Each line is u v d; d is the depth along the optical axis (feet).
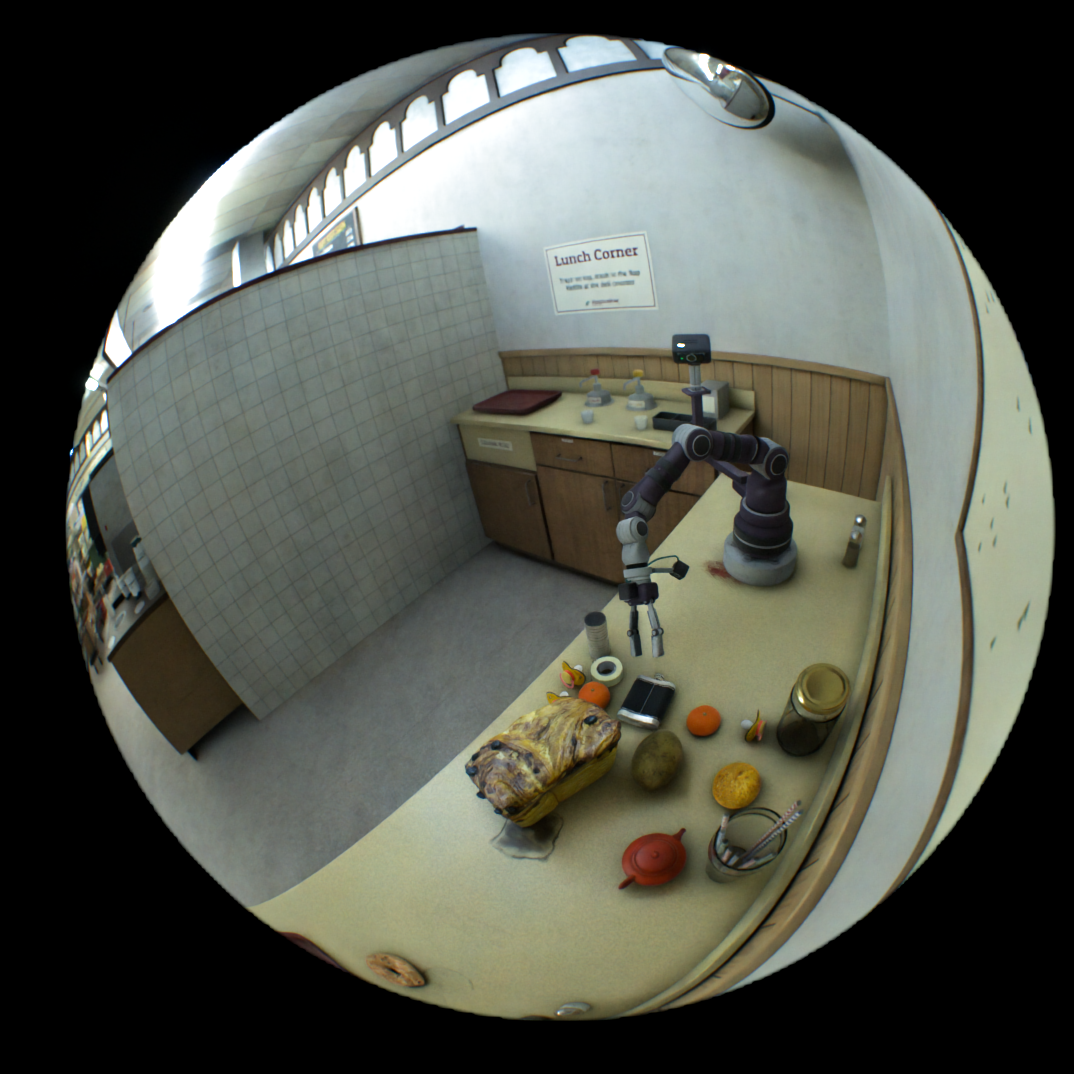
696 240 5.009
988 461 0.583
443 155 6.276
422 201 7.361
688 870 1.358
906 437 2.474
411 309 6.687
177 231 4.513
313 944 0.729
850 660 2.096
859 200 2.965
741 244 4.641
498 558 9.049
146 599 4.316
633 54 2.658
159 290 8.362
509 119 5.035
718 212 4.527
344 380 6.132
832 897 0.502
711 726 1.917
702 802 1.656
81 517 10.160
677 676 2.346
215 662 5.029
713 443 2.356
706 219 4.706
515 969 0.958
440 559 8.606
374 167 7.383
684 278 5.491
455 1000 0.642
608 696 2.227
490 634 7.190
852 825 0.756
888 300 3.513
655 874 1.281
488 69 3.995
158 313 11.204
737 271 4.932
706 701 2.157
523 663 6.541
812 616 2.474
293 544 6.060
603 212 5.544
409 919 1.201
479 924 1.214
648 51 2.425
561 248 6.362
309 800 4.483
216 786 4.285
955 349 0.855
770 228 4.218
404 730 5.645
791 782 1.598
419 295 6.712
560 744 1.622
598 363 7.255
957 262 0.468
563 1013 0.504
